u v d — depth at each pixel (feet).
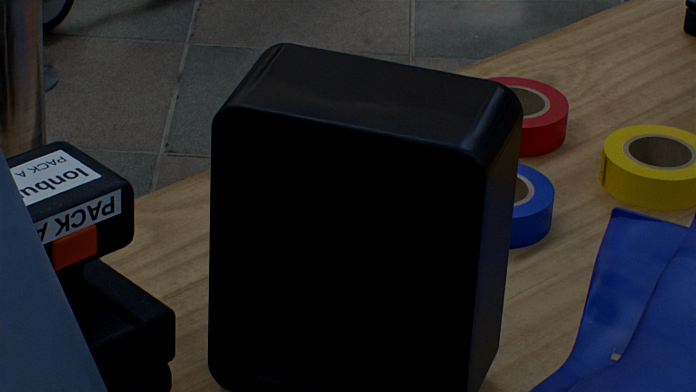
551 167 3.610
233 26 9.788
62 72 9.279
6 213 2.319
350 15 9.960
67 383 2.396
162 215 3.402
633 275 3.270
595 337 3.134
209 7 9.965
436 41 9.750
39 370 2.360
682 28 4.149
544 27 9.944
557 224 3.437
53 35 9.623
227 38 9.669
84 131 8.798
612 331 3.149
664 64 3.998
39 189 2.769
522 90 3.740
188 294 3.195
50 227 2.717
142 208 3.419
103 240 2.801
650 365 2.995
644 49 4.053
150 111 8.988
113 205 2.785
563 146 3.681
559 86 3.891
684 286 3.188
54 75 9.204
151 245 3.317
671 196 3.481
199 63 9.425
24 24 3.316
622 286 3.241
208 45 9.609
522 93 3.743
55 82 9.146
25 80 3.367
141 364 2.862
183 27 9.752
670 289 3.179
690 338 3.058
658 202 3.487
